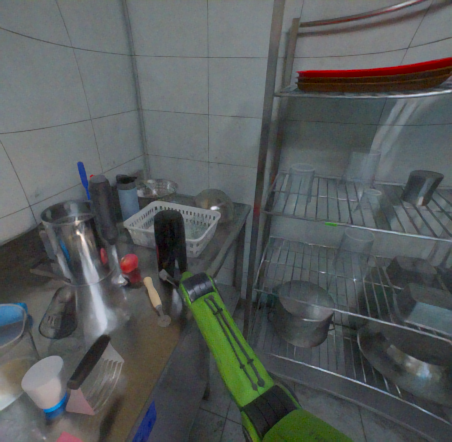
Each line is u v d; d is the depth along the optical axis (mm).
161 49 1362
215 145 1504
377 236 1463
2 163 931
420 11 1064
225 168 1549
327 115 1268
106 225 816
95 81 1229
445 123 1167
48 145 1064
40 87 1011
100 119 1290
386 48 1112
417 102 1157
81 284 951
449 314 1044
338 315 1793
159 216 887
